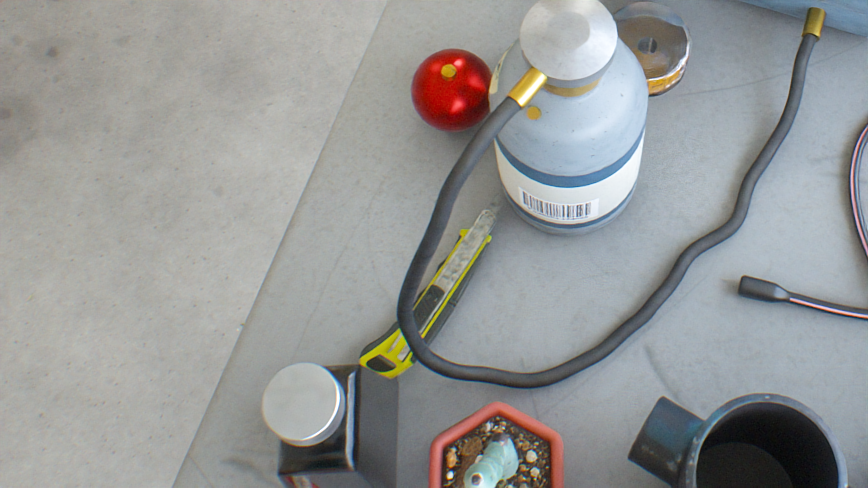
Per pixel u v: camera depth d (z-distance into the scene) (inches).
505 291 35.11
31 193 64.70
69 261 63.34
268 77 68.34
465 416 33.59
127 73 67.89
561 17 28.25
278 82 68.26
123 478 59.15
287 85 68.22
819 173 37.25
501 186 36.41
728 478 33.36
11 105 66.67
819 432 28.36
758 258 36.01
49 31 68.63
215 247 64.15
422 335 34.06
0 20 68.71
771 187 36.96
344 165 36.36
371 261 35.21
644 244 35.96
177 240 64.17
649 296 35.32
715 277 35.68
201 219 64.72
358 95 37.33
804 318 35.35
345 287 34.85
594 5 28.66
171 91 67.62
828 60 38.88
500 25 38.63
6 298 62.35
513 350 34.42
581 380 34.20
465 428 31.12
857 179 36.94
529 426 31.24
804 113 38.05
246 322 34.34
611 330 34.84
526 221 35.46
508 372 33.61
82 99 67.08
